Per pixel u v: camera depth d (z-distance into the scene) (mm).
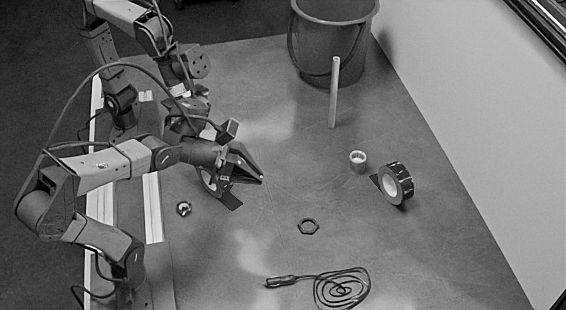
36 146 2540
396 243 1277
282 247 1273
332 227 1313
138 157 950
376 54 1817
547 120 998
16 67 3004
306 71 1657
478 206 1339
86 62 3018
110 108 1421
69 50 3109
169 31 1139
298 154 1488
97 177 880
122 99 1393
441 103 1455
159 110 1625
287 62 1788
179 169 1453
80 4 1177
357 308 1158
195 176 1435
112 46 1319
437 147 1502
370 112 1608
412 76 1621
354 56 1605
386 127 1562
